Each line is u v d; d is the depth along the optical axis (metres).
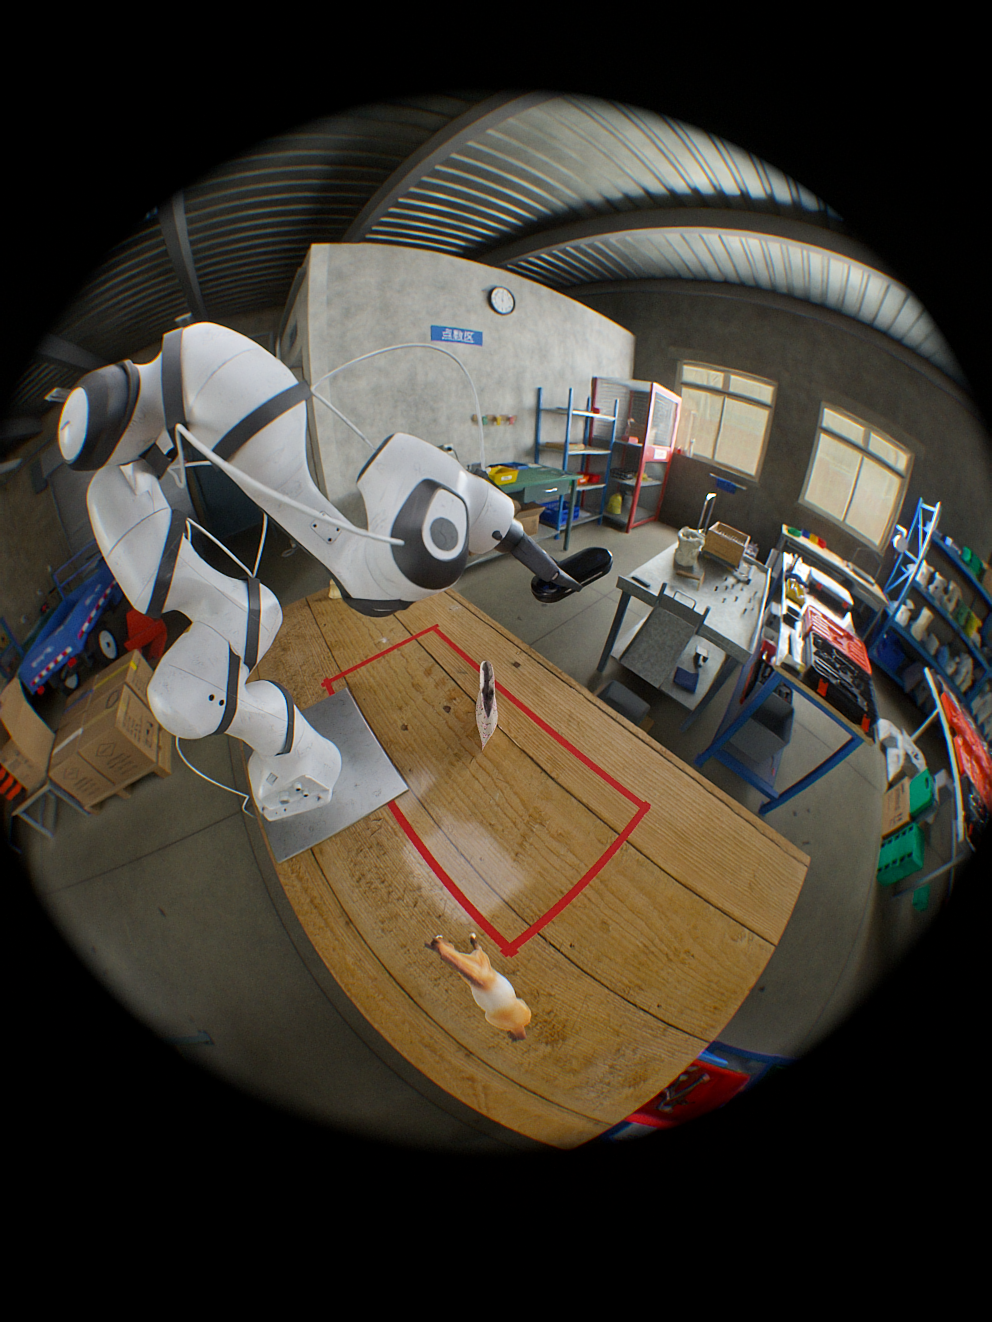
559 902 0.344
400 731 0.604
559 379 2.521
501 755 0.569
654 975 0.207
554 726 0.622
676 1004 0.145
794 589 1.135
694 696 1.394
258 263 0.932
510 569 2.683
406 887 0.360
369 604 0.319
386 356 1.510
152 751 0.890
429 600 0.974
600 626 2.087
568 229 1.198
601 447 3.554
